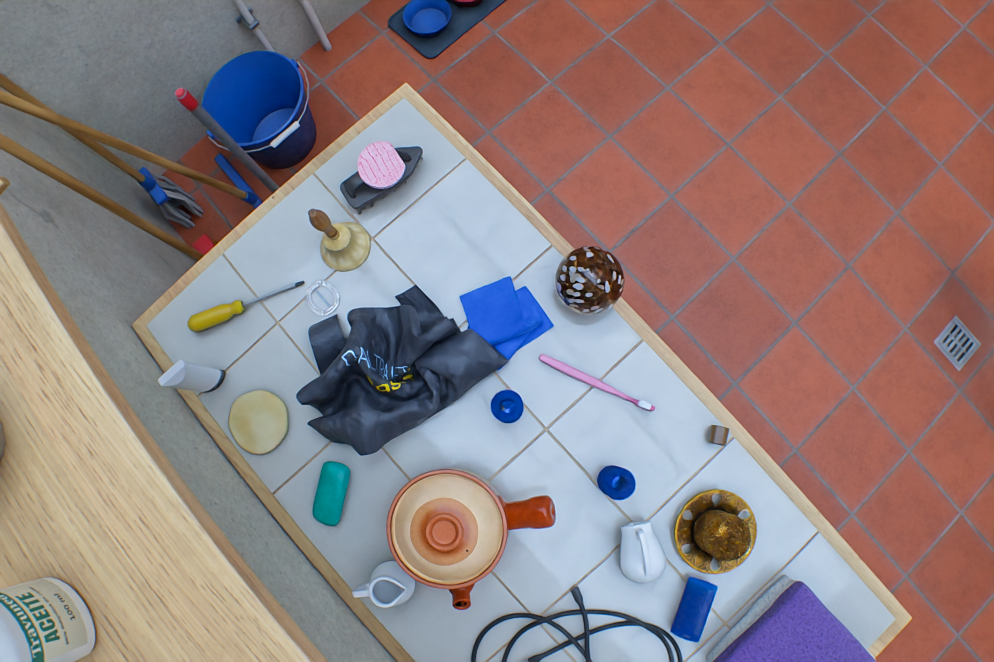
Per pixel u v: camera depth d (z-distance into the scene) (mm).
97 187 1407
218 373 946
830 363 1662
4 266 375
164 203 1653
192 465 841
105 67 1410
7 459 354
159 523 343
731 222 1742
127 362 896
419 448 937
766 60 1819
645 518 902
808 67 1809
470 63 1866
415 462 934
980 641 1507
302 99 1603
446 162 1007
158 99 1622
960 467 1591
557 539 904
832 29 1827
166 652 330
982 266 1678
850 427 1631
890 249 1703
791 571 875
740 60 1823
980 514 1565
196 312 991
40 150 1212
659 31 1852
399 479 931
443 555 769
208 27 1553
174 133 1772
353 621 891
